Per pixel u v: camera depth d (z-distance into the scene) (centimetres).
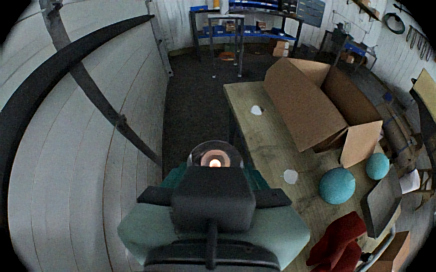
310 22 170.3
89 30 24.2
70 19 11.8
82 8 13.5
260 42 230.2
